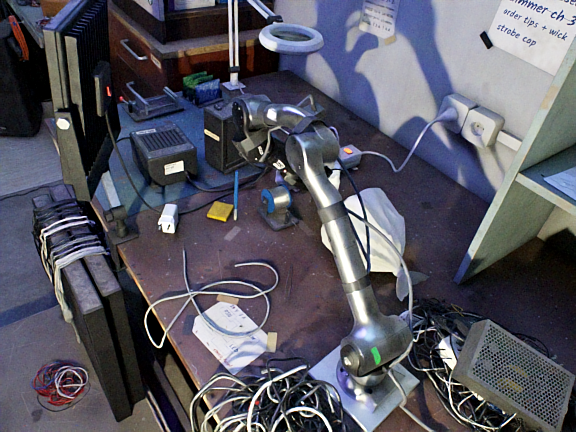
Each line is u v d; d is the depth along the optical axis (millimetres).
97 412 1455
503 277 1085
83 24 803
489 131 1189
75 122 853
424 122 1408
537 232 1195
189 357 849
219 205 1168
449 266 1096
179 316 915
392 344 750
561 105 781
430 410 814
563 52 1025
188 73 1709
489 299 1028
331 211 762
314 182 763
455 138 1334
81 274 1165
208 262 1033
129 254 1029
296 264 1054
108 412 1459
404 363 882
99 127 974
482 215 1260
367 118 1607
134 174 1250
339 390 816
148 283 971
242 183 1259
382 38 1437
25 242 2199
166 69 1652
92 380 1534
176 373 1761
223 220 1138
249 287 989
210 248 1067
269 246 1090
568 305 1036
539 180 833
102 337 1161
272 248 1086
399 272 989
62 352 1601
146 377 1737
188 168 1225
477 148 1285
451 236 1181
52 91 791
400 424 790
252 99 927
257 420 721
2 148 2756
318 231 1147
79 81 802
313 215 1193
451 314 932
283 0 1779
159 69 1709
